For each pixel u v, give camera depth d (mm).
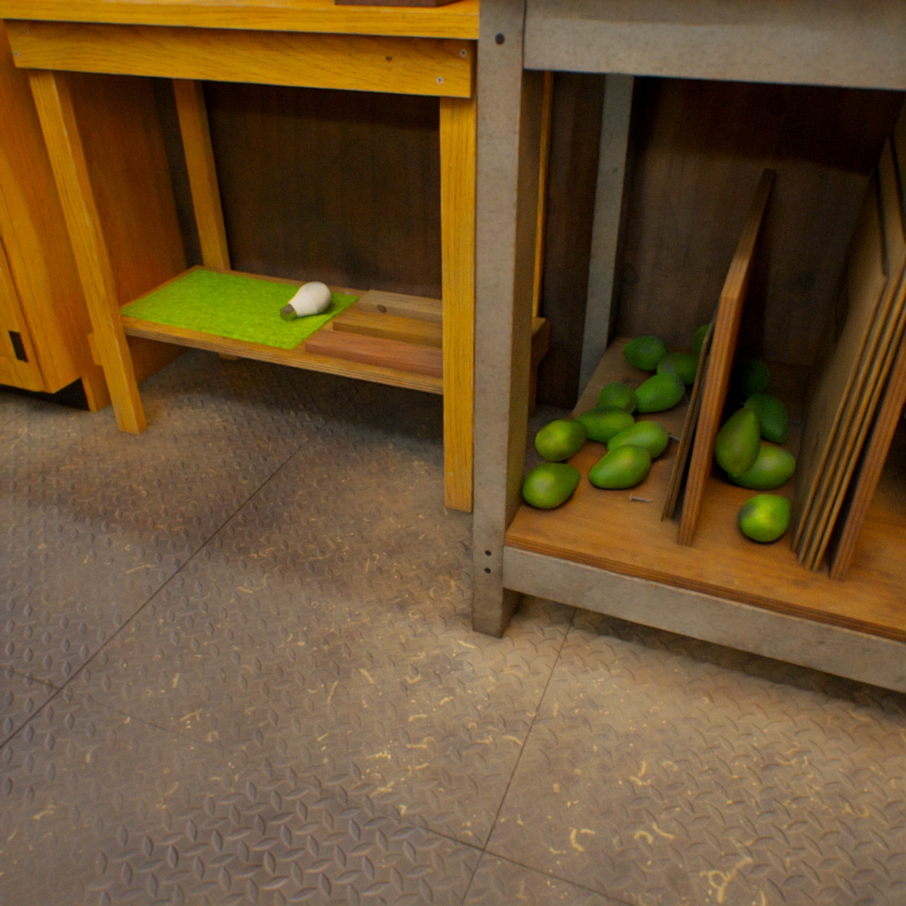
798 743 1036
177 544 1370
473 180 1132
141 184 1721
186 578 1300
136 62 1212
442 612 1233
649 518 1109
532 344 1515
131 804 972
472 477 1395
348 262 1744
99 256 1466
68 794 984
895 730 1051
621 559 1040
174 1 1127
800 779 993
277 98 1617
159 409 1741
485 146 837
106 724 1068
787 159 1338
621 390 1273
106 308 1512
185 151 1687
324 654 1165
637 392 1324
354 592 1271
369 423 1687
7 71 1385
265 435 1652
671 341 1566
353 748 1035
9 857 919
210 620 1223
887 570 1019
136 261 1751
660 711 1079
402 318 1531
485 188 859
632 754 1024
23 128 1435
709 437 972
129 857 918
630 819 951
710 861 909
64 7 1177
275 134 1658
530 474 1112
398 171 1599
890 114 1255
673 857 913
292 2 1102
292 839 934
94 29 1211
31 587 1285
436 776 1000
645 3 723
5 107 1395
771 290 1450
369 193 1646
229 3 1097
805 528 1022
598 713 1077
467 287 1216
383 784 992
